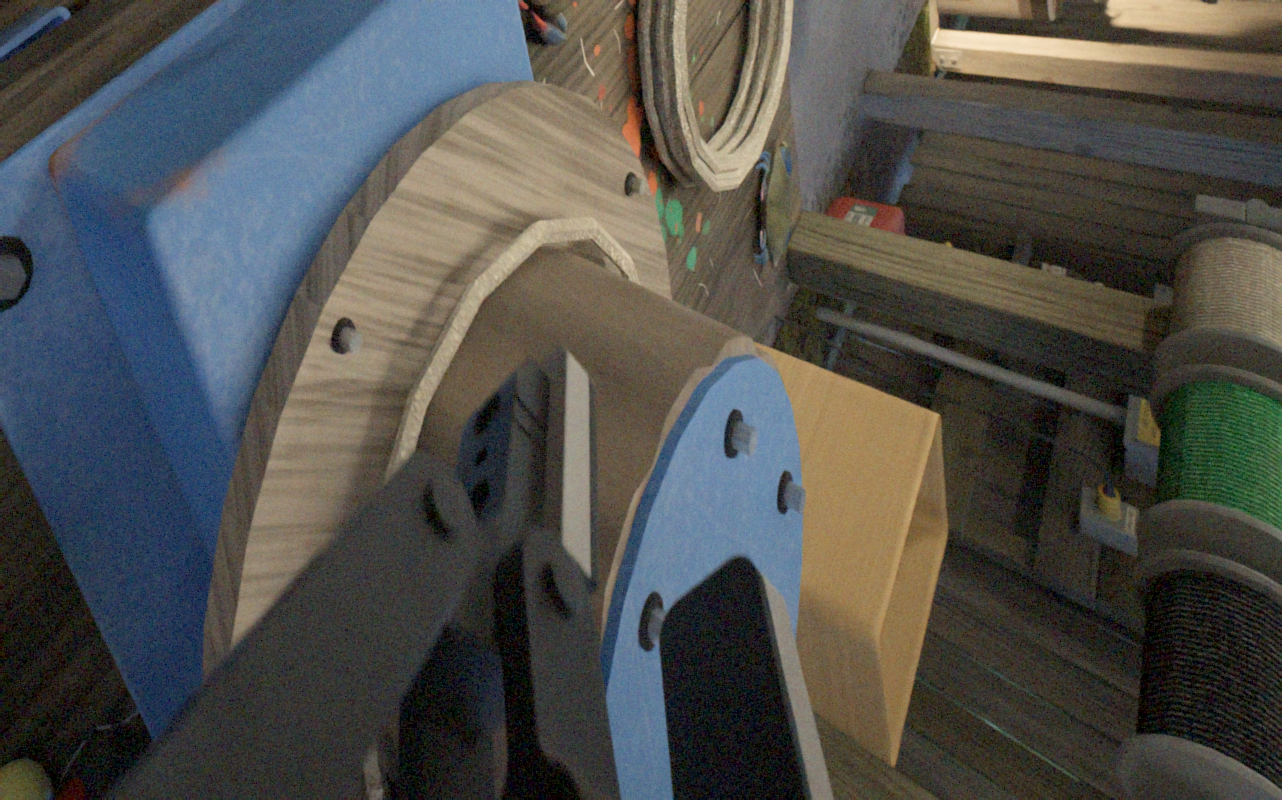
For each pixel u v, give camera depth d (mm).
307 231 288
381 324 288
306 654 68
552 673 86
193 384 269
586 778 80
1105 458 2692
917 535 597
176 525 363
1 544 315
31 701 326
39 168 313
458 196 314
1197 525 469
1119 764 422
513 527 104
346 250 279
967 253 812
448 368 300
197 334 258
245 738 61
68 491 327
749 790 110
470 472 119
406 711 98
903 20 4142
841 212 3344
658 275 434
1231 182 3554
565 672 87
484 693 93
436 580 83
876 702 490
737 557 135
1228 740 394
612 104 623
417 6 322
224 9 369
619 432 260
